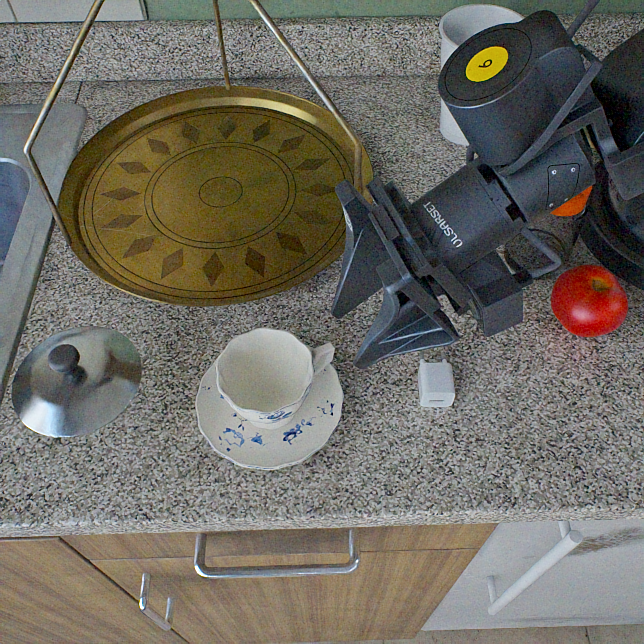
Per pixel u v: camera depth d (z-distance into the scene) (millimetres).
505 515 487
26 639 1025
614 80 370
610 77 374
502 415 528
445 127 719
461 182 396
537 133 345
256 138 726
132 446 512
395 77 797
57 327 579
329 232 643
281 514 480
